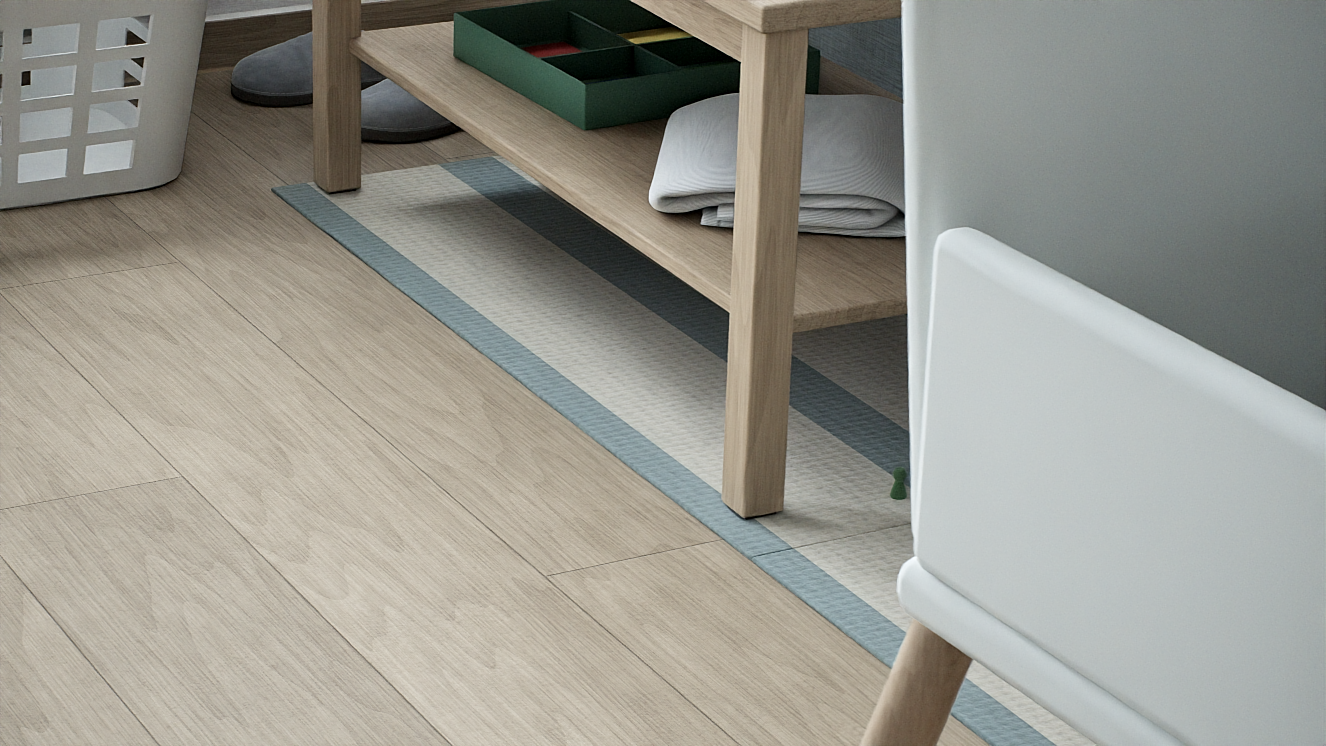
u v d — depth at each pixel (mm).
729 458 2787
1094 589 1267
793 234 2703
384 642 2570
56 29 3739
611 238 3414
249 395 3013
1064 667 1300
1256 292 1440
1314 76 1431
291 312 3206
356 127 3492
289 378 3053
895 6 2659
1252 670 1193
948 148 1338
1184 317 1421
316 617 2605
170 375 3050
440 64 3376
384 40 3448
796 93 2656
